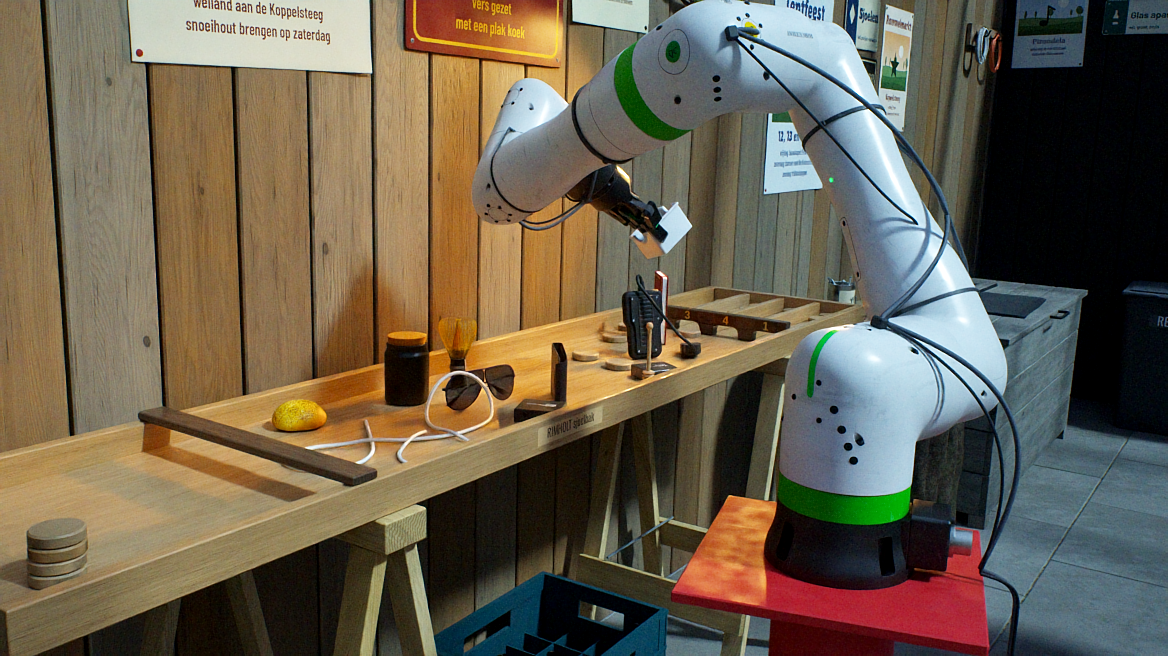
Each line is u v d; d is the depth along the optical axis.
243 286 1.553
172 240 1.444
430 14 1.784
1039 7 4.713
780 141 3.016
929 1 3.938
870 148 1.220
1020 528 3.231
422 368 1.630
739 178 2.840
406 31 1.744
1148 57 4.502
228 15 1.464
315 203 1.642
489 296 2.028
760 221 2.986
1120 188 4.635
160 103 1.401
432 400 1.672
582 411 1.525
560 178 1.393
